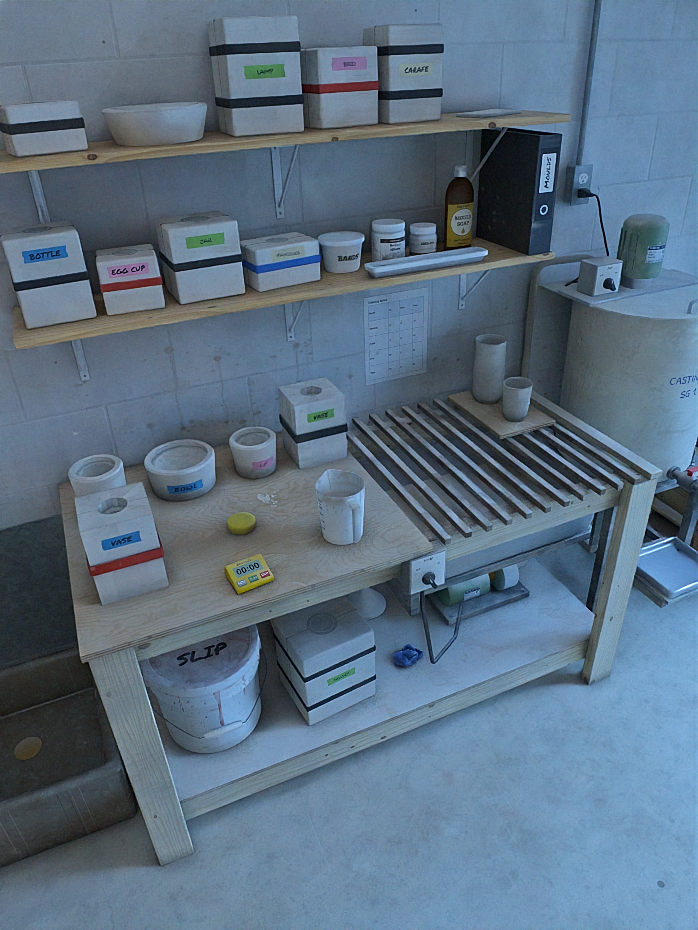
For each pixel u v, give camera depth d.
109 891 1.691
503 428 1.997
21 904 1.668
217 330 1.839
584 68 1.903
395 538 1.593
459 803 1.861
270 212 1.745
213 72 1.491
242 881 1.702
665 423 2.033
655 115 2.072
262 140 1.401
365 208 1.843
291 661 1.835
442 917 1.612
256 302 1.564
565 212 2.109
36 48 1.388
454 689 1.975
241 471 1.836
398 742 2.036
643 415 2.024
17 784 1.902
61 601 2.038
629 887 1.650
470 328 2.174
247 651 1.752
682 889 1.639
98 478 1.622
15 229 1.446
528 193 1.749
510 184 1.807
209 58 1.524
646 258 1.994
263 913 1.635
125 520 1.359
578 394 2.136
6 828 1.687
